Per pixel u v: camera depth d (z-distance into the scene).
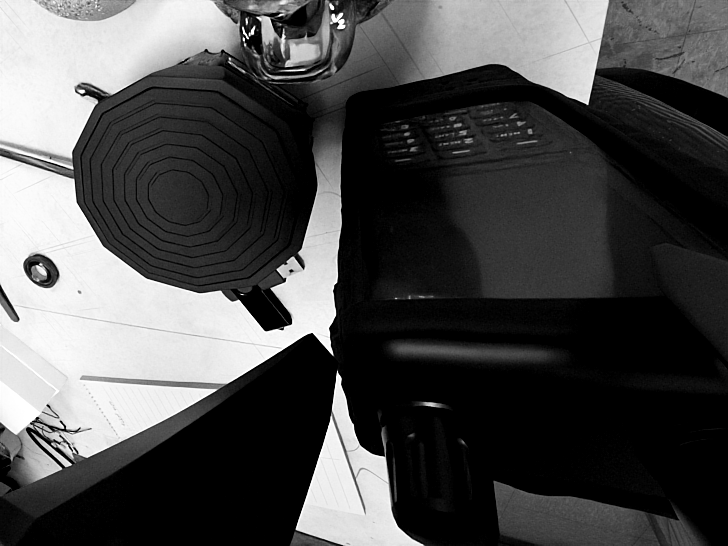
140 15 0.208
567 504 1.001
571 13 0.118
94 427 0.467
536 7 0.123
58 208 0.316
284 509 0.070
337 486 0.289
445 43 0.143
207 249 0.187
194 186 0.175
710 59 0.525
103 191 0.205
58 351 0.421
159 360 0.341
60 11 0.205
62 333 0.400
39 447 0.583
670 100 0.168
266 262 0.173
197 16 0.193
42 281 0.363
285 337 0.258
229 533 0.067
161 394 0.353
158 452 0.069
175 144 0.171
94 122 0.187
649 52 0.563
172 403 0.351
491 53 0.136
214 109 0.153
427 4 0.141
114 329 0.352
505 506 1.121
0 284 0.416
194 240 0.189
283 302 0.246
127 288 0.318
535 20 0.125
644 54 0.568
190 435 0.072
